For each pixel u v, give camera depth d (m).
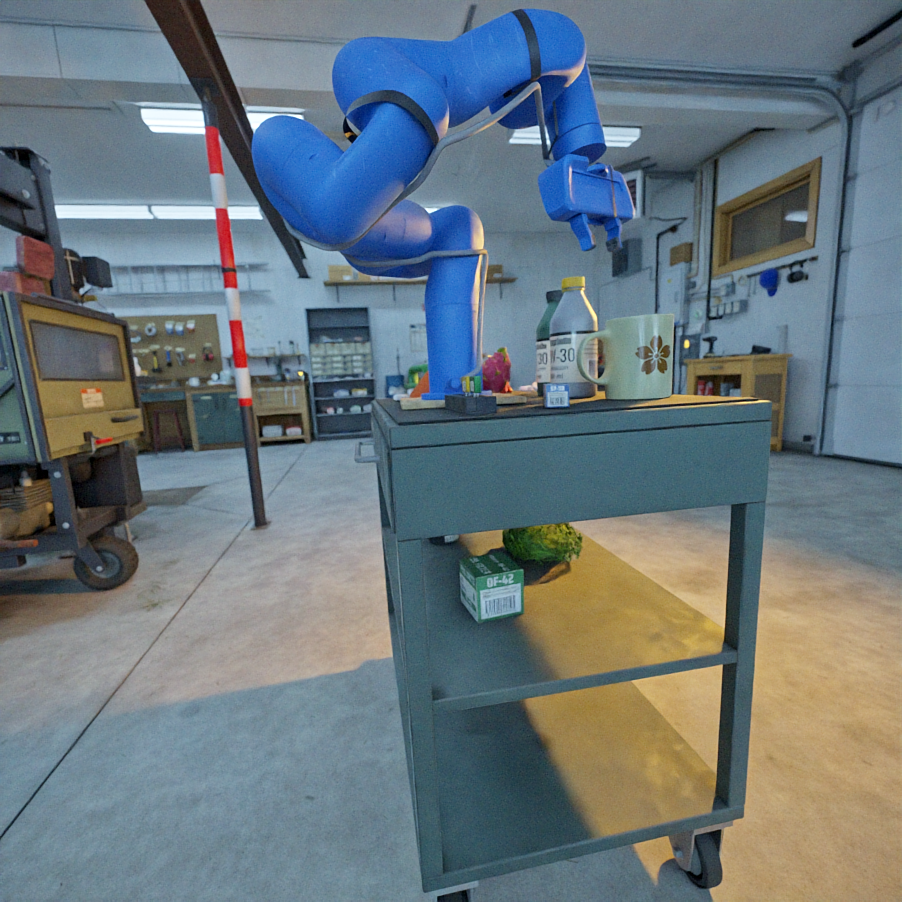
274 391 6.530
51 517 2.276
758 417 0.610
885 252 3.433
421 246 0.702
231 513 3.212
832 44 3.337
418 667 0.582
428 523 0.555
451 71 0.536
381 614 1.714
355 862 0.834
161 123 3.728
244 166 3.383
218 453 6.224
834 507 2.659
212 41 2.488
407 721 0.930
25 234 2.275
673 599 0.825
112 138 4.068
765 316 4.540
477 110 0.583
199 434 6.446
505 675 0.641
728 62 3.476
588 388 0.808
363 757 1.066
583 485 0.582
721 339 4.997
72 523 1.801
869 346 3.593
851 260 3.670
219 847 0.874
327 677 1.363
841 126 3.619
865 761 0.986
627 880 0.781
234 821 0.925
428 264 0.793
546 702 0.963
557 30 0.566
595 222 0.734
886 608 1.575
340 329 7.121
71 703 1.307
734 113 3.622
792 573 1.869
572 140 0.671
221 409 6.444
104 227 6.219
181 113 3.689
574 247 7.561
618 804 0.729
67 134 3.970
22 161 2.306
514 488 0.567
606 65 3.220
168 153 4.374
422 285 7.242
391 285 7.161
